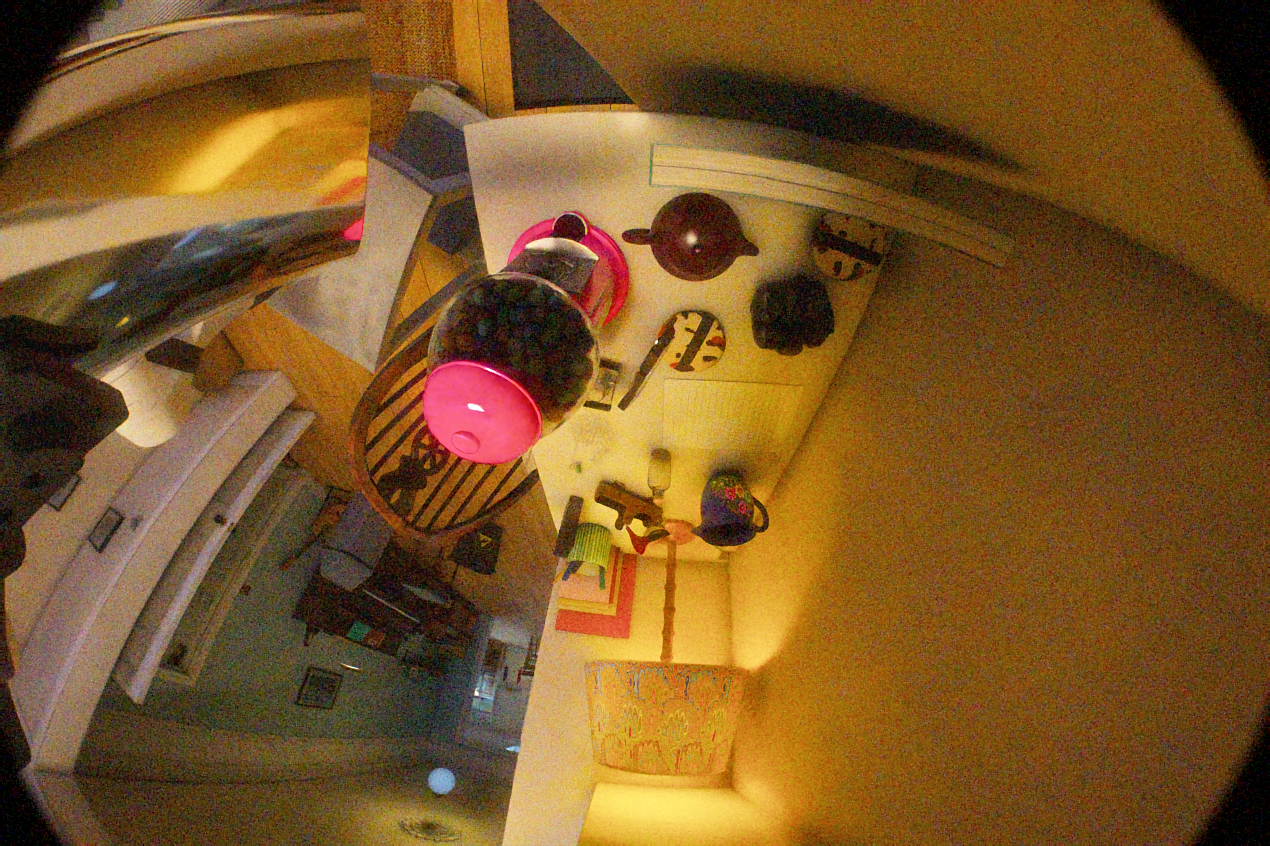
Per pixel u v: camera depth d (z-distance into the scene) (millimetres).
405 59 576
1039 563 135
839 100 100
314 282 439
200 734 1080
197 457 1098
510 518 2589
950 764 148
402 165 337
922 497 263
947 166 170
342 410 1828
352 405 1783
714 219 276
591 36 63
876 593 307
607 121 256
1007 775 102
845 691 314
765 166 109
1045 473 140
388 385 426
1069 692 89
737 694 497
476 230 842
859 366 387
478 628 5593
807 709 381
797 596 494
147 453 1084
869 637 301
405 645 3970
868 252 296
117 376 148
